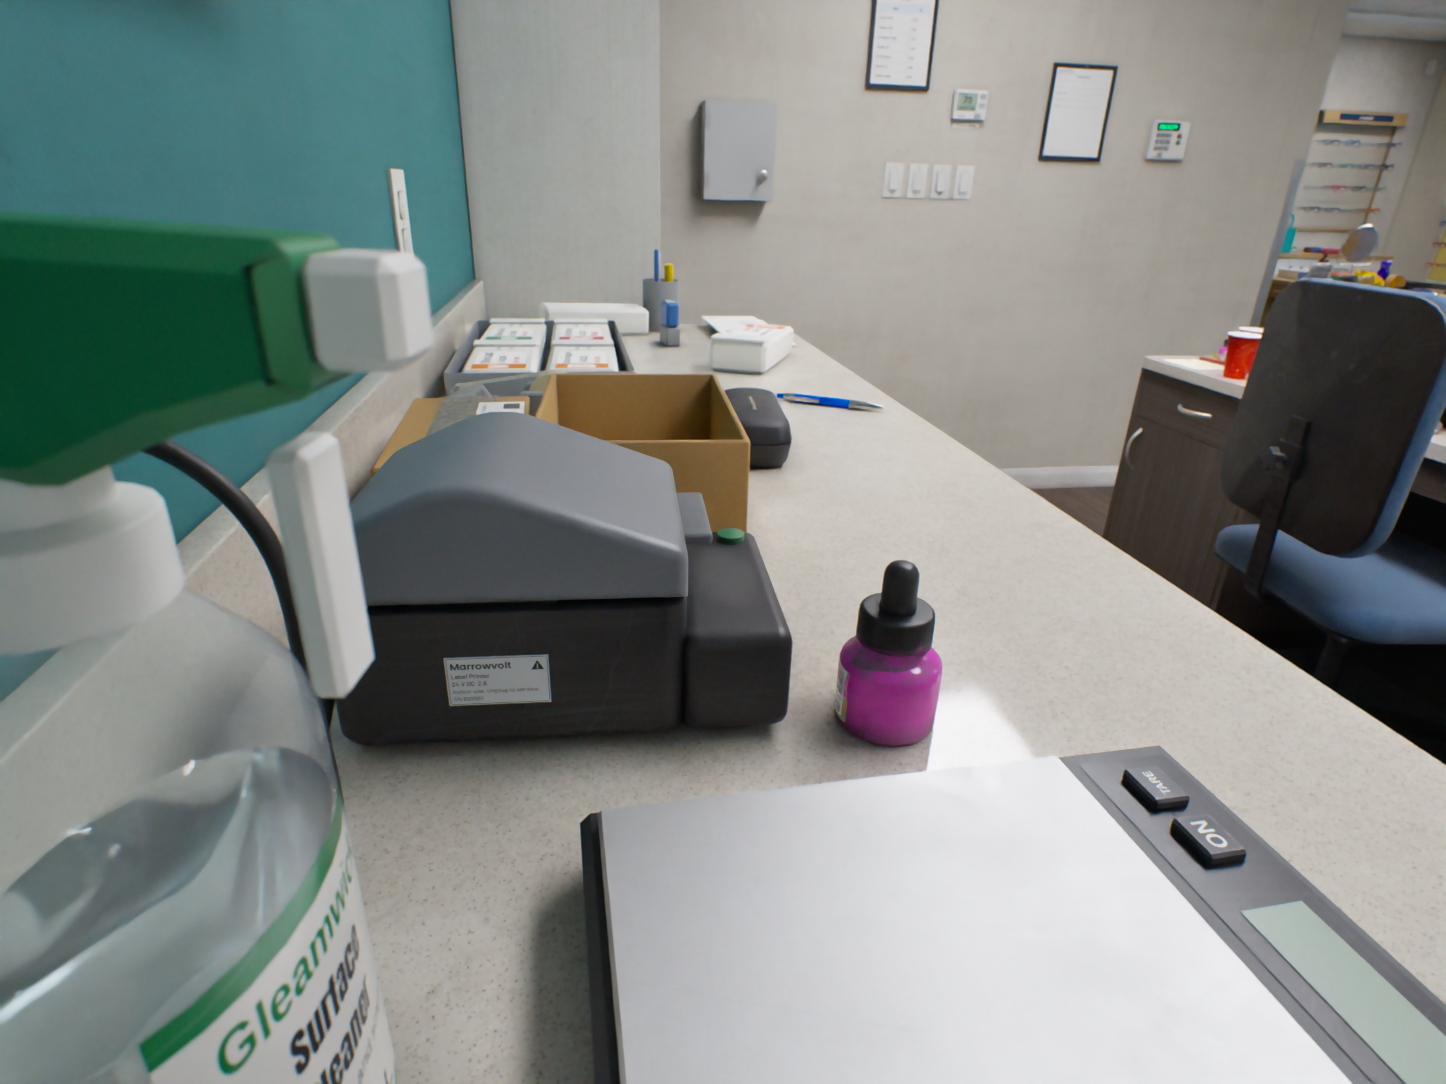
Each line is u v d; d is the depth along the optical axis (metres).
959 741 0.394
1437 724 1.800
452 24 1.392
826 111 2.779
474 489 0.328
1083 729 0.406
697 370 1.195
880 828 0.286
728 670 0.373
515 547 0.337
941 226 2.999
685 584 0.356
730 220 2.868
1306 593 1.605
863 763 0.377
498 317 1.593
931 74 2.788
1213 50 2.911
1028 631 0.497
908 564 0.375
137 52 0.378
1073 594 0.545
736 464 0.548
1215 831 0.293
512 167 1.493
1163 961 0.239
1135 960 0.239
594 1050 0.221
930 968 0.235
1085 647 0.481
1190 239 3.179
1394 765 0.386
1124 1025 0.220
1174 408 2.232
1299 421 1.570
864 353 3.143
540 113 1.466
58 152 0.317
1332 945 0.254
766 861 0.270
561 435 0.428
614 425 0.746
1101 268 3.166
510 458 0.369
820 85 2.744
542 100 1.459
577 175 1.516
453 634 0.350
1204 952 0.242
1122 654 0.474
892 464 0.800
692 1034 0.214
